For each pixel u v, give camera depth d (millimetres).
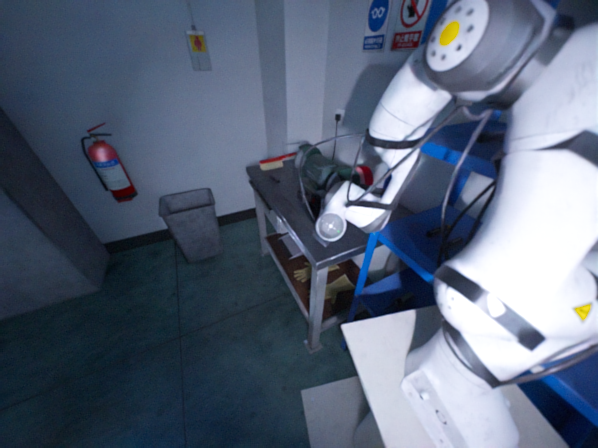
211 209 1634
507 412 382
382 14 949
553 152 226
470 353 339
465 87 273
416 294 982
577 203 219
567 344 279
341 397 1113
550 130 226
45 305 1504
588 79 206
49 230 1290
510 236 252
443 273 287
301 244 882
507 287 237
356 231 940
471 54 243
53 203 1390
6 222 1143
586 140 208
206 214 1640
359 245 869
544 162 232
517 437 373
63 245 1368
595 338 261
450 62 260
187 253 1775
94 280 1574
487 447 359
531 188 243
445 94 350
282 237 1806
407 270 1094
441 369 402
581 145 209
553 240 228
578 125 212
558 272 224
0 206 1099
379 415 443
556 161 225
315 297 978
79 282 1482
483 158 419
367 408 1079
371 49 1046
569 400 398
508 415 381
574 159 217
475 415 371
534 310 231
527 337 236
